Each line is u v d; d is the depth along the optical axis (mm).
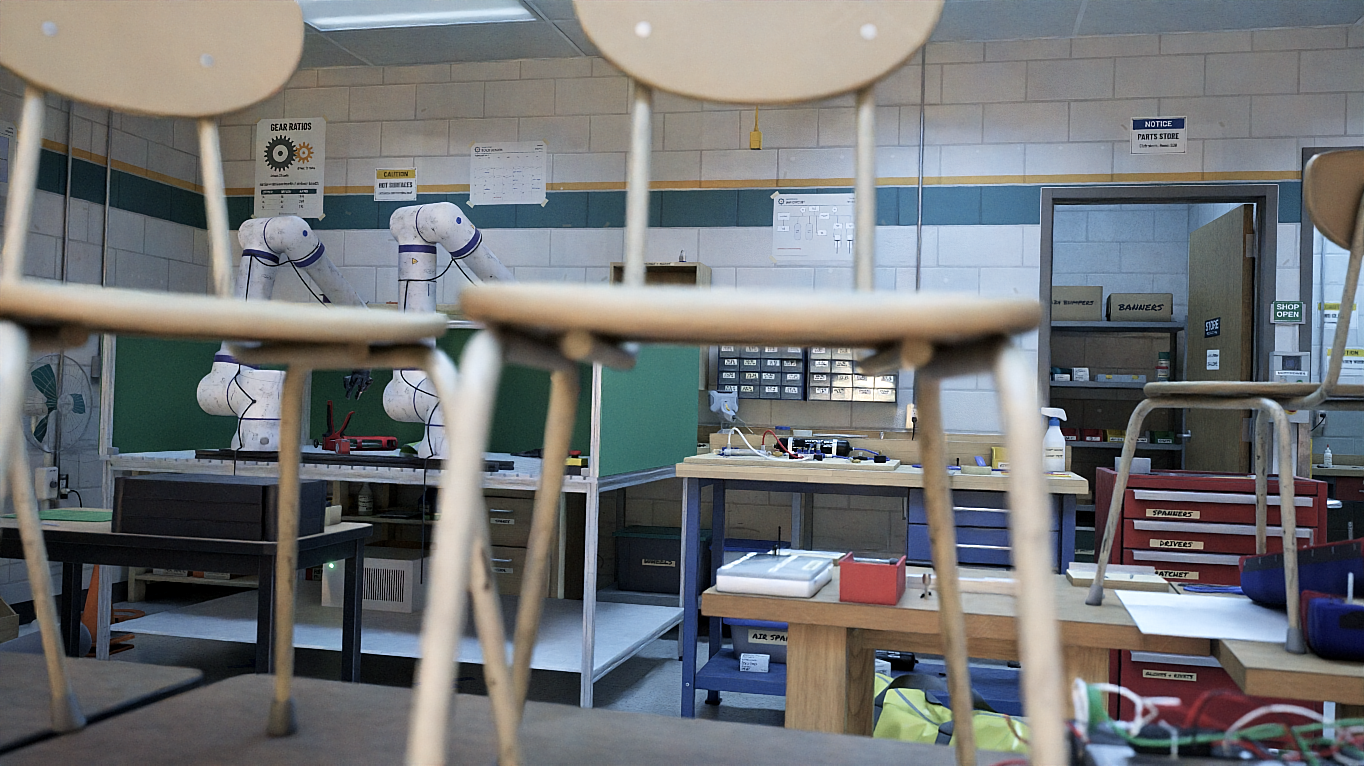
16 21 1056
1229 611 2142
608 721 1280
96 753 1117
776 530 5753
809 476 3672
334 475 3933
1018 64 5547
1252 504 3406
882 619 2109
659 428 4354
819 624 2141
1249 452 5584
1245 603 2240
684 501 4906
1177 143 5373
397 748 1160
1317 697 1654
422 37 5788
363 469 3890
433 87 6232
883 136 5683
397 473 3856
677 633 5483
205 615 4432
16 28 1055
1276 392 1881
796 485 4172
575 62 6053
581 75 6044
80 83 1089
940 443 948
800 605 2152
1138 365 7227
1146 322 6788
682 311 609
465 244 3939
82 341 797
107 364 4150
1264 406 1880
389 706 1316
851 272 5701
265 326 792
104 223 5722
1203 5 5027
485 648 888
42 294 728
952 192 5602
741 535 5792
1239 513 3413
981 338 702
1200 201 5411
